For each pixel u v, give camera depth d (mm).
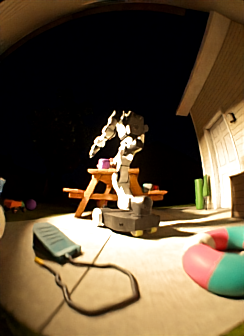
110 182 2711
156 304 178
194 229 940
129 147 1290
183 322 85
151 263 445
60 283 229
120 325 106
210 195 2427
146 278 325
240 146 1414
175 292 216
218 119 2085
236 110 1330
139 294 233
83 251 554
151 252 574
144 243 732
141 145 1233
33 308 87
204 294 163
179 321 93
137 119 1322
